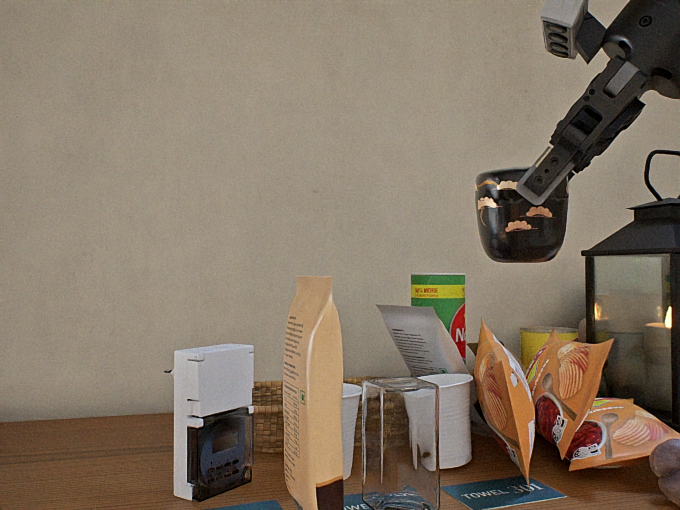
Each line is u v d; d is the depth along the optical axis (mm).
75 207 765
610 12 983
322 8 856
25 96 753
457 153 905
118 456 594
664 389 726
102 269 771
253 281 820
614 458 511
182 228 798
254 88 828
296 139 841
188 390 481
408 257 880
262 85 831
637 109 420
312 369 365
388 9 882
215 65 815
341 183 856
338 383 369
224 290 810
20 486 510
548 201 437
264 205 827
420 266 884
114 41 783
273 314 826
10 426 709
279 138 835
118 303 775
